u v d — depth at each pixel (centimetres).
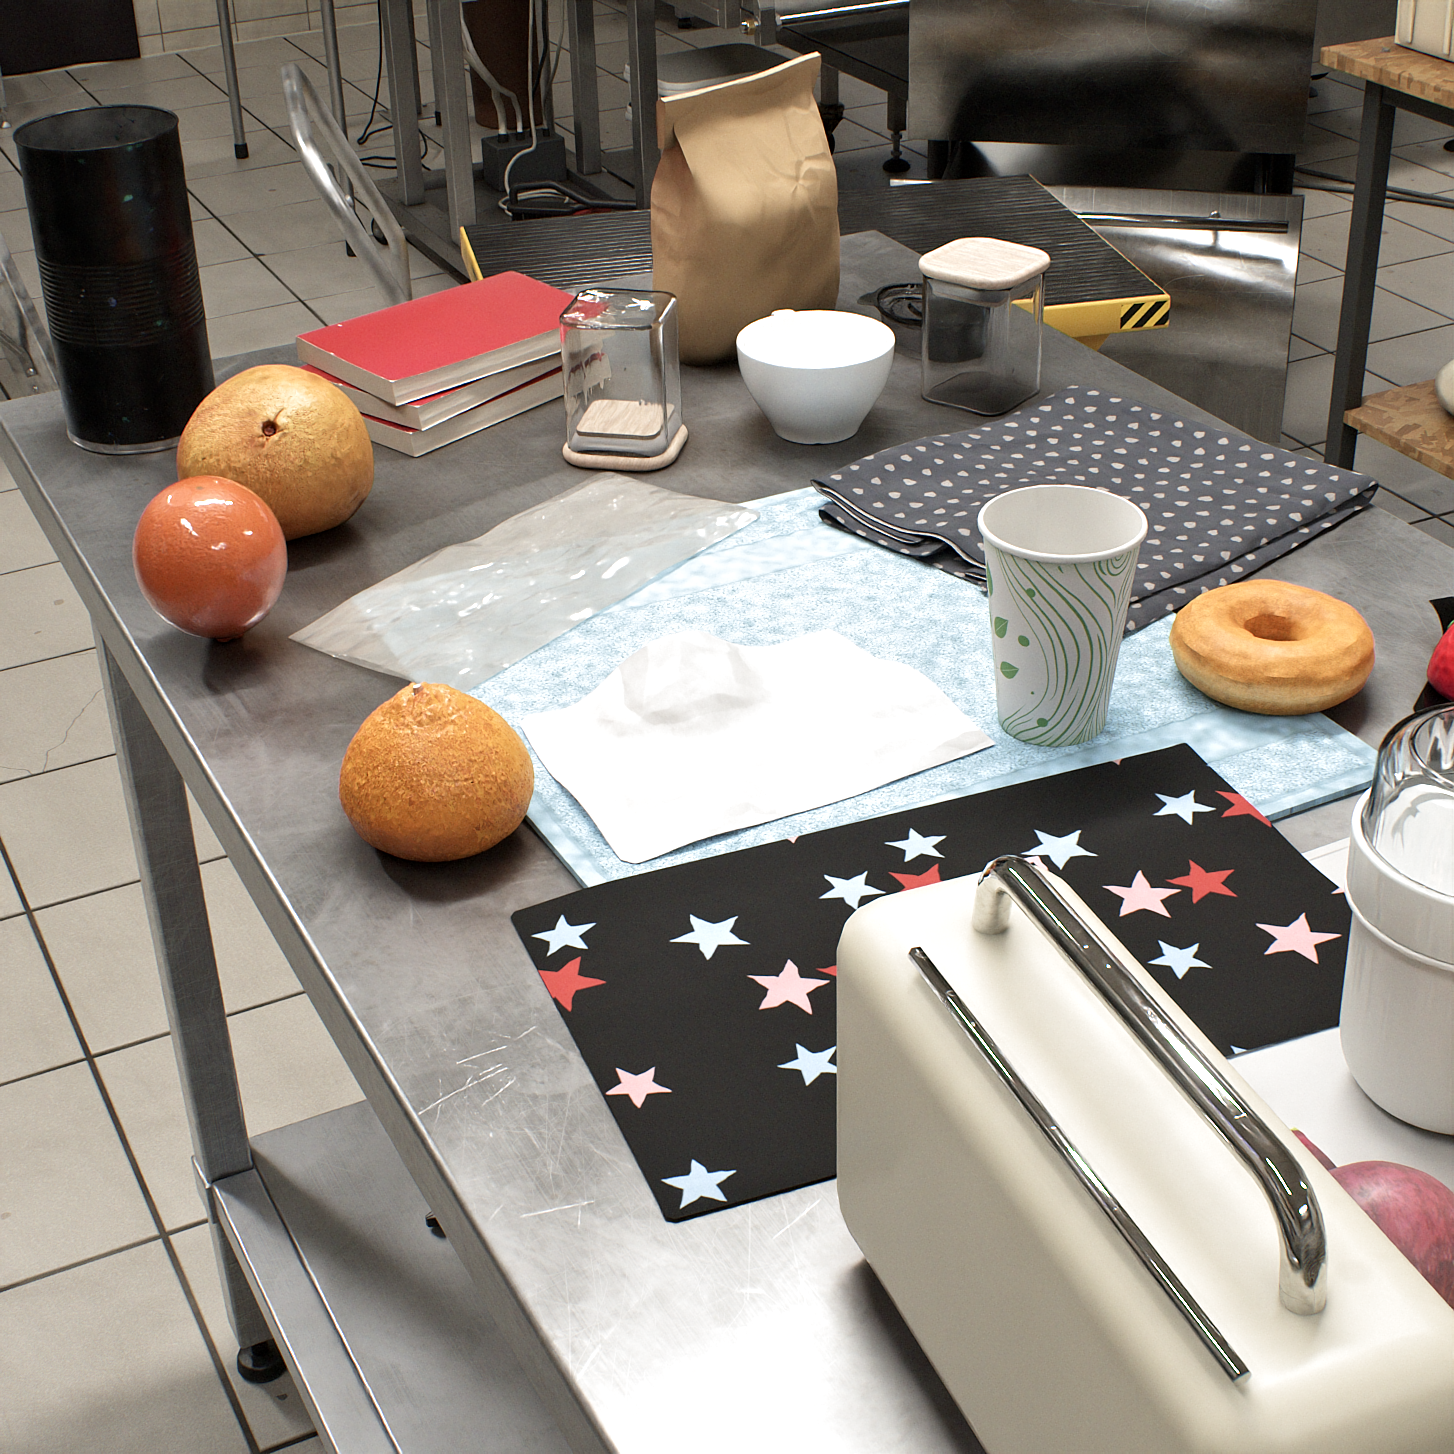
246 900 258.3
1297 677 109.5
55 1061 233.8
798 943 96.3
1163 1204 60.5
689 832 103.1
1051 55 333.4
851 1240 81.5
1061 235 257.7
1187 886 99.5
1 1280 206.3
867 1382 75.7
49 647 312.2
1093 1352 60.0
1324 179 480.3
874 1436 73.6
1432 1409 55.3
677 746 110.4
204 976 173.0
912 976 70.0
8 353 370.9
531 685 116.3
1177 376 334.3
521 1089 89.3
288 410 128.1
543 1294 79.6
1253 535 127.6
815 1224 82.3
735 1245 81.5
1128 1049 66.2
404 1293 170.8
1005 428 141.8
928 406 147.7
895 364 154.2
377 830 101.0
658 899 99.3
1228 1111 58.6
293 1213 178.6
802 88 154.8
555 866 102.8
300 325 418.6
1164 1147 62.5
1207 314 328.6
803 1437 73.7
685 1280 80.0
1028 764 108.5
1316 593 115.5
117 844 268.9
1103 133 337.8
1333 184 477.2
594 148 449.2
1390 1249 59.2
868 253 174.1
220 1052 176.9
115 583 128.6
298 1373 164.3
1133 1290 58.5
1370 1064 84.5
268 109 548.9
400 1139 90.5
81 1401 193.4
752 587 125.2
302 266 447.2
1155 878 100.0
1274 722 111.3
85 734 291.4
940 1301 70.7
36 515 144.3
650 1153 85.6
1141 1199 60.7
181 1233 211.2
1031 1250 62.6
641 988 94.0
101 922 255.1
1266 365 330.7
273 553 117.8
